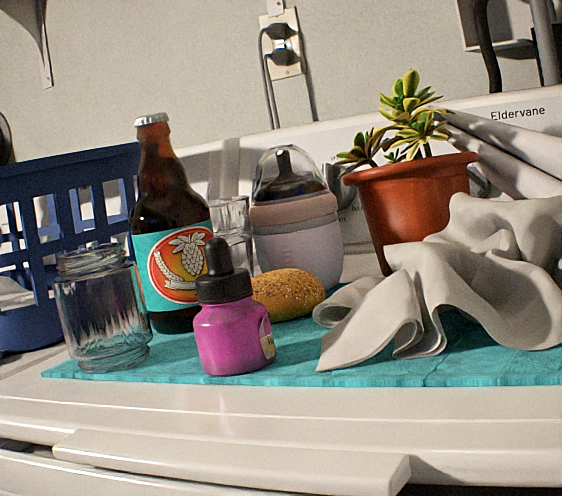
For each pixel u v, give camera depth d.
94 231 0.830
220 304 0.474
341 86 1.149
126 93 1.350
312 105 1.180
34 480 0.455
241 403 0.437
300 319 0.596
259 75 1.211
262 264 0.678
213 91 1.260
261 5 1.177
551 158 0.622
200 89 1.271
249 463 0.356
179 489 0.389
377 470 0.324
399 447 0.342
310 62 1.163
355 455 0.342
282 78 1.188
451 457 0.326
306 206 0.649
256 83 1.217
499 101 0.846
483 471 0.318
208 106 1.272
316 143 0.961
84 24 1.361
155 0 1.270
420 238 0.654
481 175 0.835
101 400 0.484
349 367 0.456
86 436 0.424
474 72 1.046
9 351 0.758
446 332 0.491
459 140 0.720
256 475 0.347
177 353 0.556
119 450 0.397
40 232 1.116
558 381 0.373
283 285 0.591
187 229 0.600
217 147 1.045
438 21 1.050
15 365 0.714
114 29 1.329
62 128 1.449
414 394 0.403
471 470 0.320
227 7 1.207
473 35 1.007
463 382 0.399
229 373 0.476
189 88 1.281
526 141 0.646
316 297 0.598
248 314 0.476
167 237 0.595
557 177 0.641
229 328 0.470
